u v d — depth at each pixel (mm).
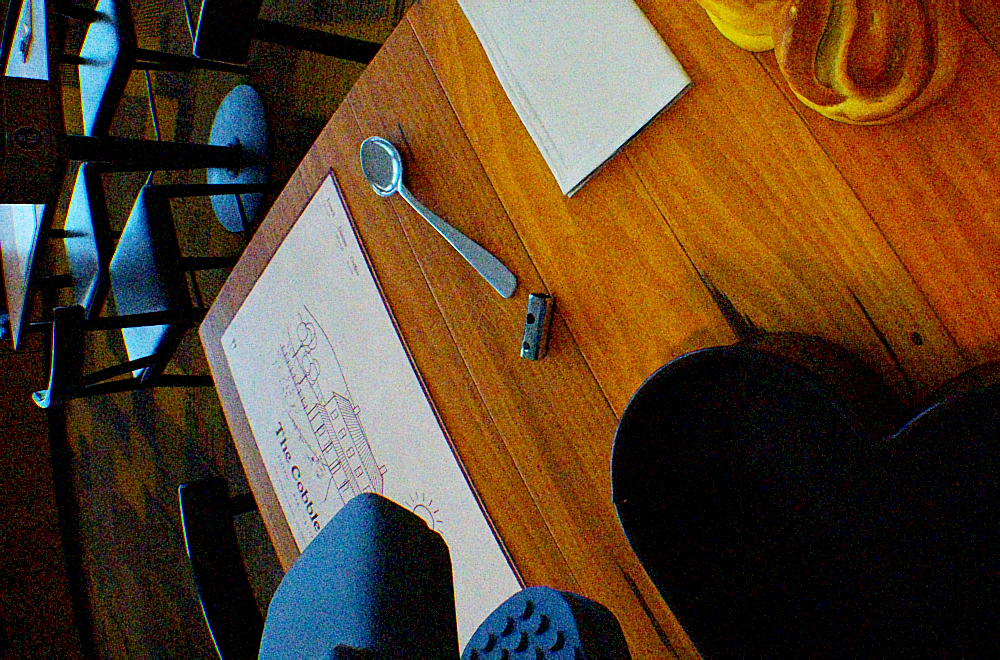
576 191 409
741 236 352
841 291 323
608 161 395
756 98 345
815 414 330
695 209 367
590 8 397
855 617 317
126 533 3160
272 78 1989
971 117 286
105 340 3117
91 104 1841
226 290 676
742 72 349
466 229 463
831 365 292
